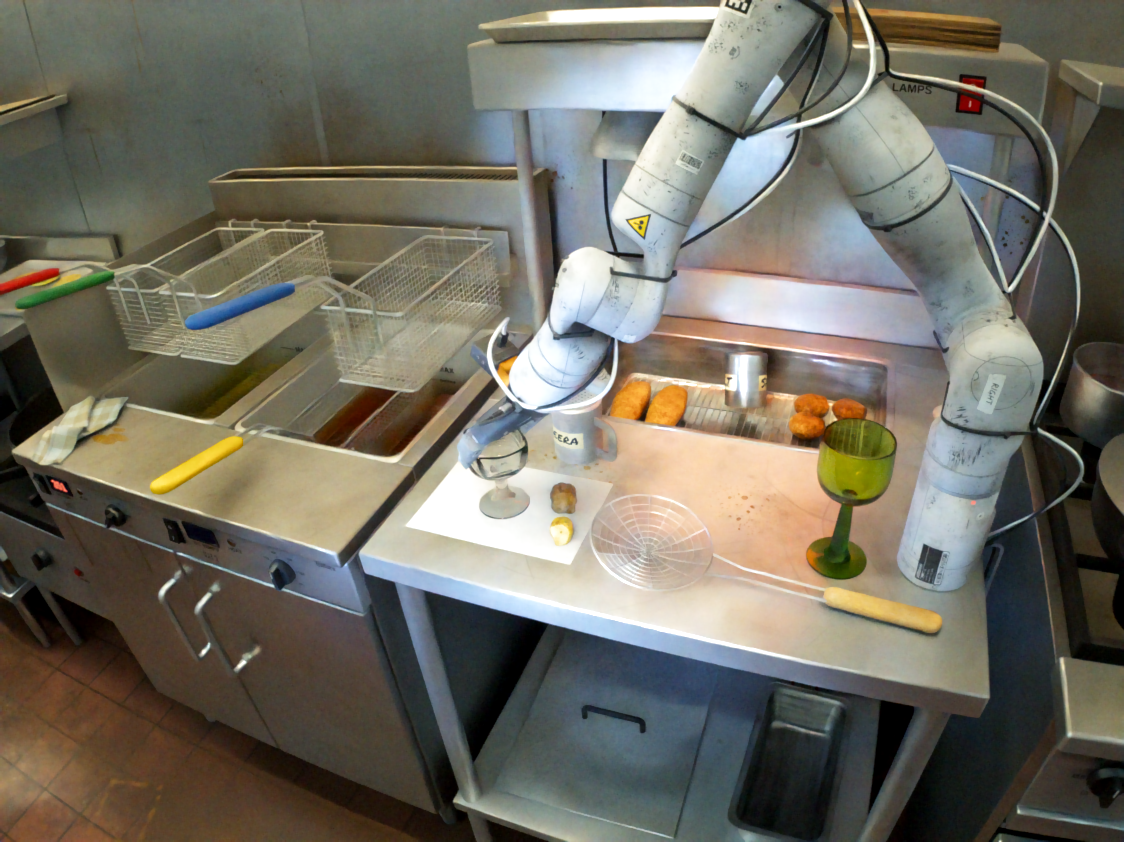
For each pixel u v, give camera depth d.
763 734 1.362
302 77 1.499
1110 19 0.915
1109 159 0.933
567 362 0.745
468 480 1.072
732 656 0.802
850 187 0.640
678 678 1.521
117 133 1.782
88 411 1.310
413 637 1.064
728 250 1.378
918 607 0.791
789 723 1.412
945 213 0.617
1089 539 1.173
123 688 1.864
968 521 0.763
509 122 1.396
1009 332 0.656
